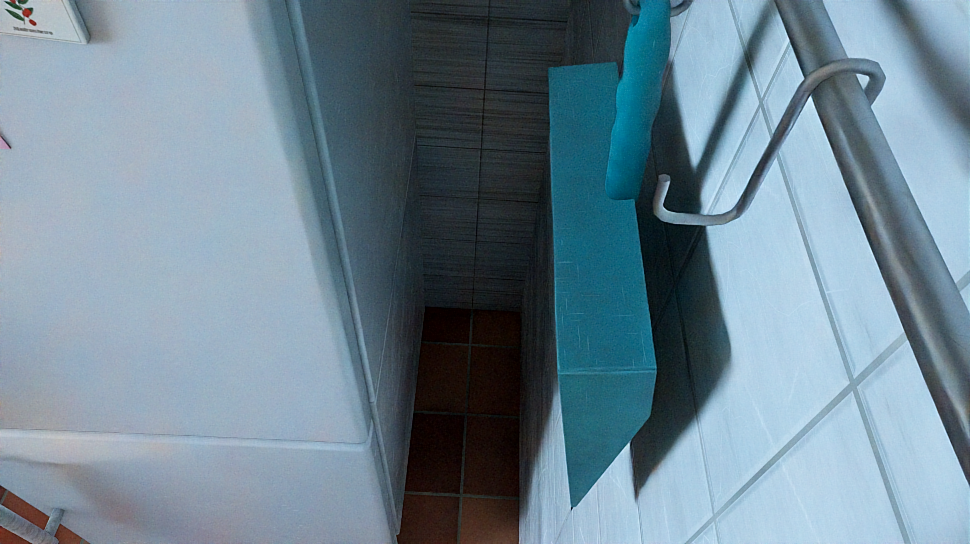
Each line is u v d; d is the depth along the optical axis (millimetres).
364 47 705
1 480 1048
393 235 1035
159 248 569
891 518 211
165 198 518
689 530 390
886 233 154
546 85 1249
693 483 388
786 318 285
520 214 1537
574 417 369
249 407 814
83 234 558
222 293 620
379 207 873
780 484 283
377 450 998
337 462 950
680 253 435
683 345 418
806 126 278
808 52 195
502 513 1530
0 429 906
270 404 806
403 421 1383
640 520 497
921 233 150
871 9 238
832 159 256
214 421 851
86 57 418
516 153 1387
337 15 573
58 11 386
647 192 530
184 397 798
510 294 1795
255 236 551
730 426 338
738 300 337
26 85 437
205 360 723
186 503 1117
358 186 714
